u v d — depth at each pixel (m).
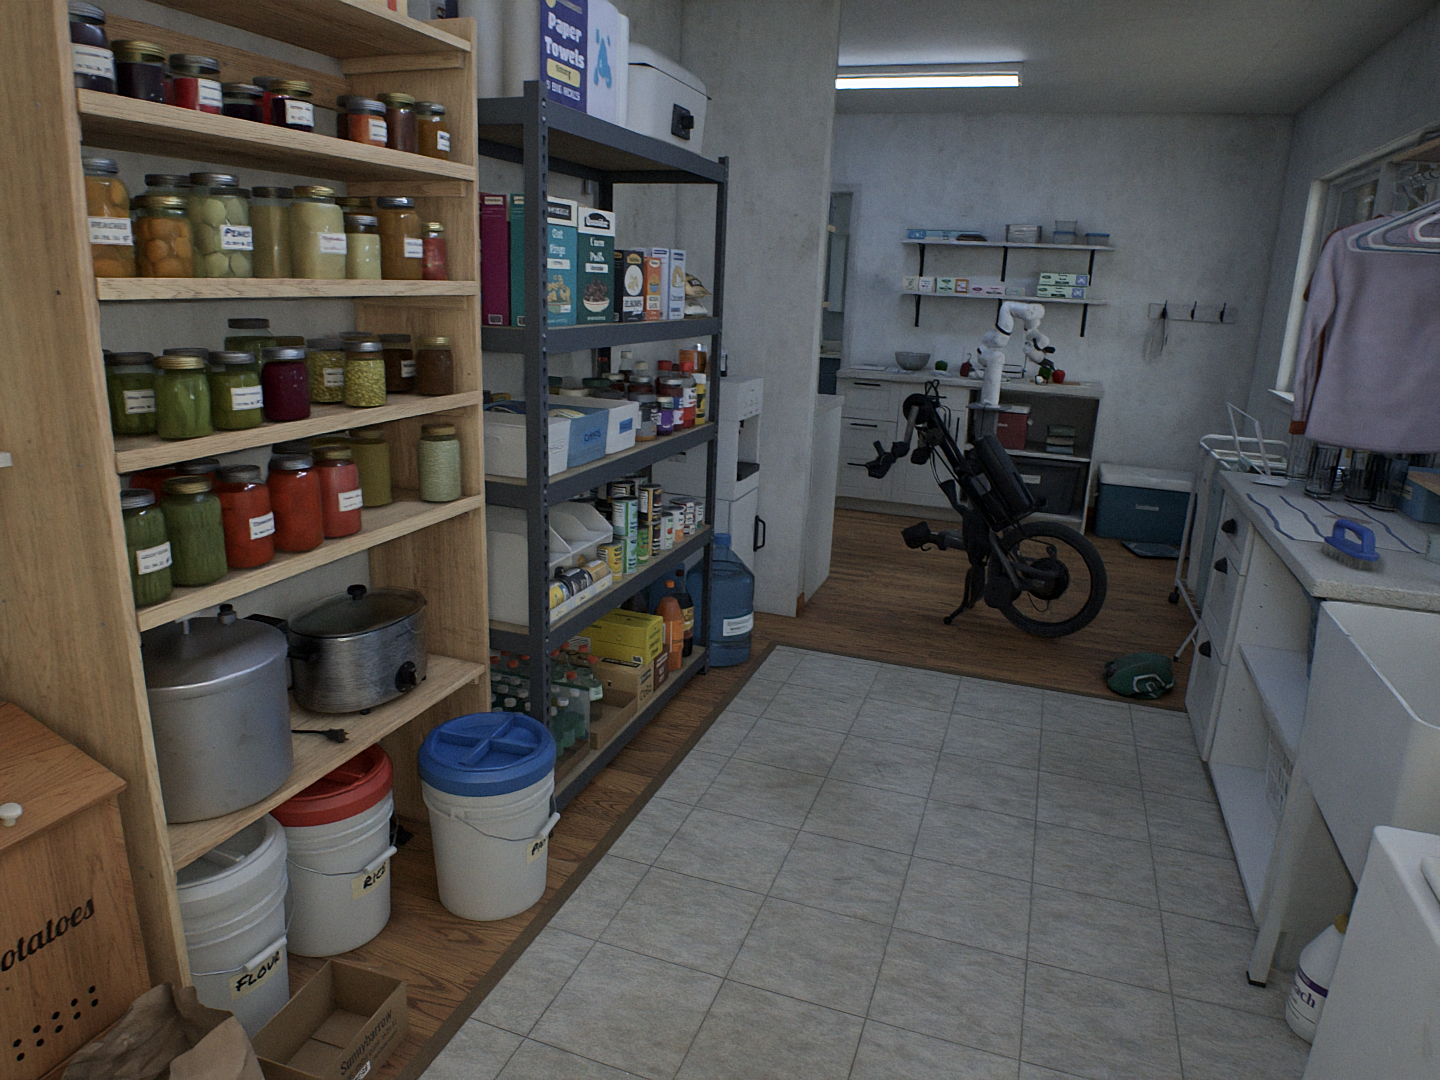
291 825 1.840
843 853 2.422
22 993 1.260
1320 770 1.687
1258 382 5.426
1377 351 2.508
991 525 4.032
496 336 2.111
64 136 1.153
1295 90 4.639
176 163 1.678
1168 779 2.849
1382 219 2.428
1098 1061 1.769
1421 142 2.520
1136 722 3.230
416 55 1.939
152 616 1.365
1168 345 5.738
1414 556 2.011
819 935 2.107
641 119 2.526
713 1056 1.758
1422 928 0.801
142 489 1.409
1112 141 5.575
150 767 1.398
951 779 2.811
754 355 3.914
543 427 2.139
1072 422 6.015
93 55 1.197
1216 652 2.773
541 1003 1.871
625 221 3.443
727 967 1.996
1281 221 5.294
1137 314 5.758
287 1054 1.679
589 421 2.424
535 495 2.172
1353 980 0.938
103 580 1.324
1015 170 5.800
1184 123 5.420
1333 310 2.510
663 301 2.783
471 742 2.121
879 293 6.268
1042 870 2.375
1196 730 2.898
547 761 2.079
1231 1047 1.806
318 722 1.948
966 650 3.829
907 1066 1.749
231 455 1.891
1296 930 1.993
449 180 1.980
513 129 2.335
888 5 3.661
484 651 2.270
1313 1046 1.017
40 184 1.187
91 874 1.349
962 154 5.884
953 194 5.960
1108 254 5.733
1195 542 4.299
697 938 2.082
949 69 4.575
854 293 6.325
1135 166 5.565
